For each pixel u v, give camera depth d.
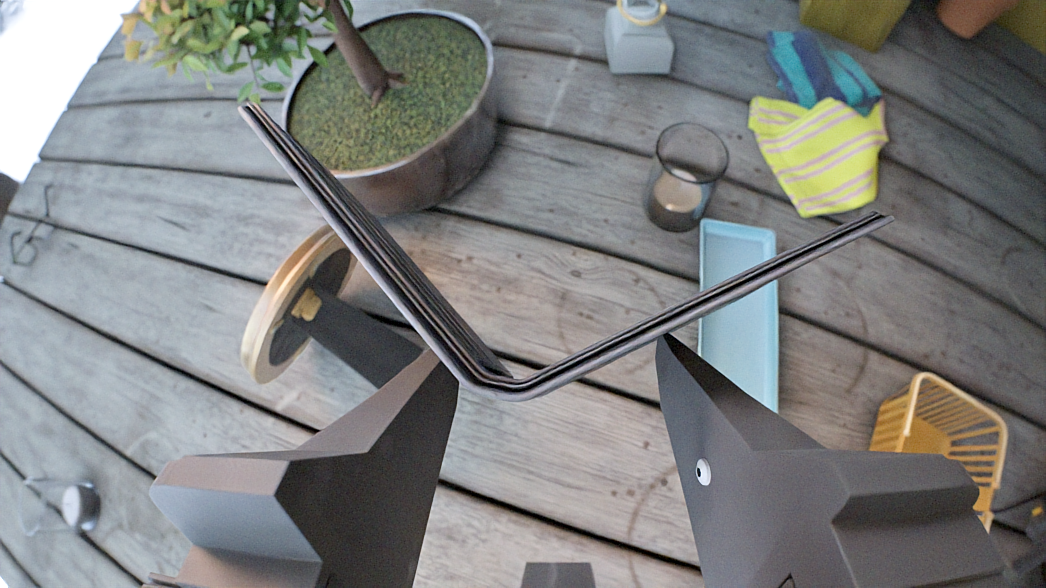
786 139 0.466
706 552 0.096
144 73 0.617
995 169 0.451
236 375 0.479
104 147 0.590
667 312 0.088
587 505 0.427
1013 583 0.366
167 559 0.449
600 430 0.437
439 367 0.108
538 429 0.442
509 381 0.090
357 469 0.074
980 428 0.401
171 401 0.483
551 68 0.517
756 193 0.467
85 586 0.453
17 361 0.531
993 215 0.446
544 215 0.479
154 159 0.563
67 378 0.509
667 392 0.114
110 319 0.516
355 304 0.481
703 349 0.436
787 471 0.063
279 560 0.063
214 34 0.219
